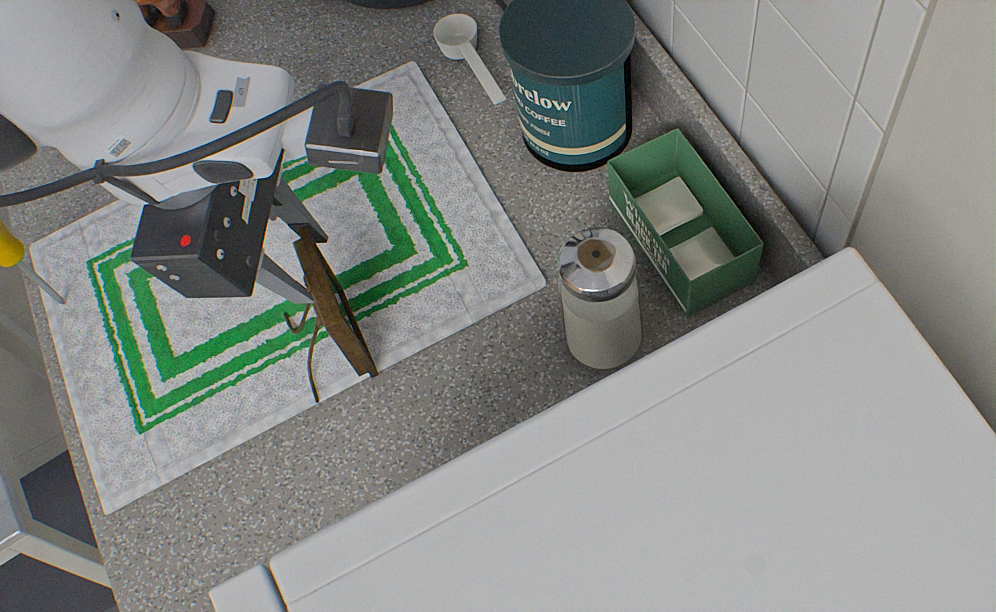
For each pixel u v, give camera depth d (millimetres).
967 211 558
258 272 629
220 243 548
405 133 849
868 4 534
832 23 579
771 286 791
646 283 790
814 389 450
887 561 414
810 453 436
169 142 483
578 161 821
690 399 447
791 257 741
